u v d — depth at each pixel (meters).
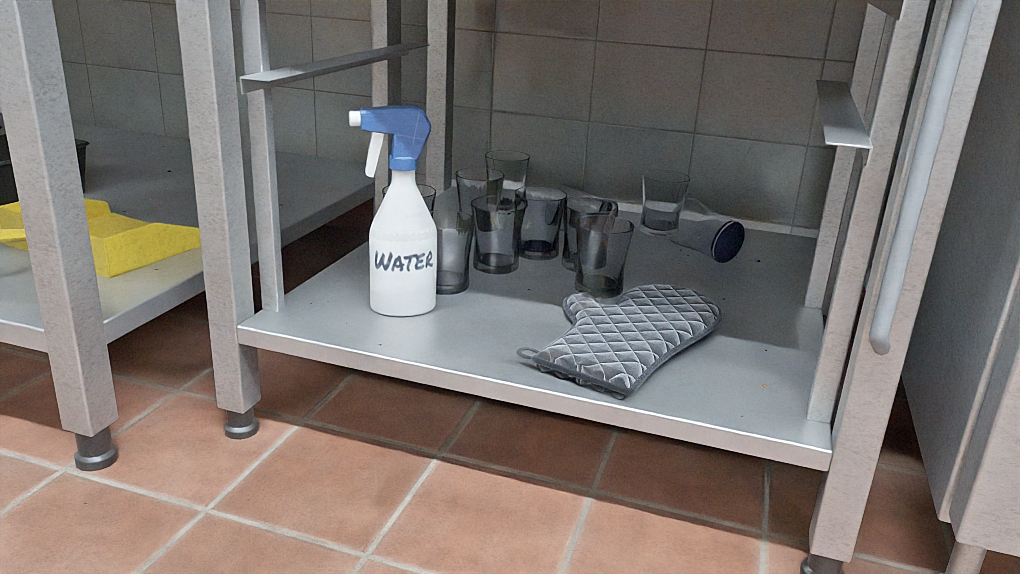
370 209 1.773
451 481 0.978
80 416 0.932
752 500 0.973
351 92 1.689
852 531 0.807
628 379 0.848
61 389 0.926
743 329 1.032
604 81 1.514
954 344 0.809
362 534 0.883
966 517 0.702
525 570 0.845
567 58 1.521
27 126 0.804
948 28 0.608
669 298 1.043
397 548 0.866
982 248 0.771
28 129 0.805
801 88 1.410
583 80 1.525
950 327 0.835
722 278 1.193
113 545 0.850
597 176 1.582
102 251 1.031
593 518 0.927
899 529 0.937
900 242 0.669
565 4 1.487
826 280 1.087
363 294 1.074
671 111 1.494
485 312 1.041
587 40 1.497
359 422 1.087
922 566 0.882
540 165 1.612
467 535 0.890
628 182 1.567
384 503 0.934
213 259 0.946
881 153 0.725
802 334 1.027
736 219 1.525
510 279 1.148
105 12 1.813
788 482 1.011
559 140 1.581
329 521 0.900
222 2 0.853
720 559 0.875
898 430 1.137
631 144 1.539
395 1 1.480
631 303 1.022
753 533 0.918
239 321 0.977
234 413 1.028
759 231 1.408
